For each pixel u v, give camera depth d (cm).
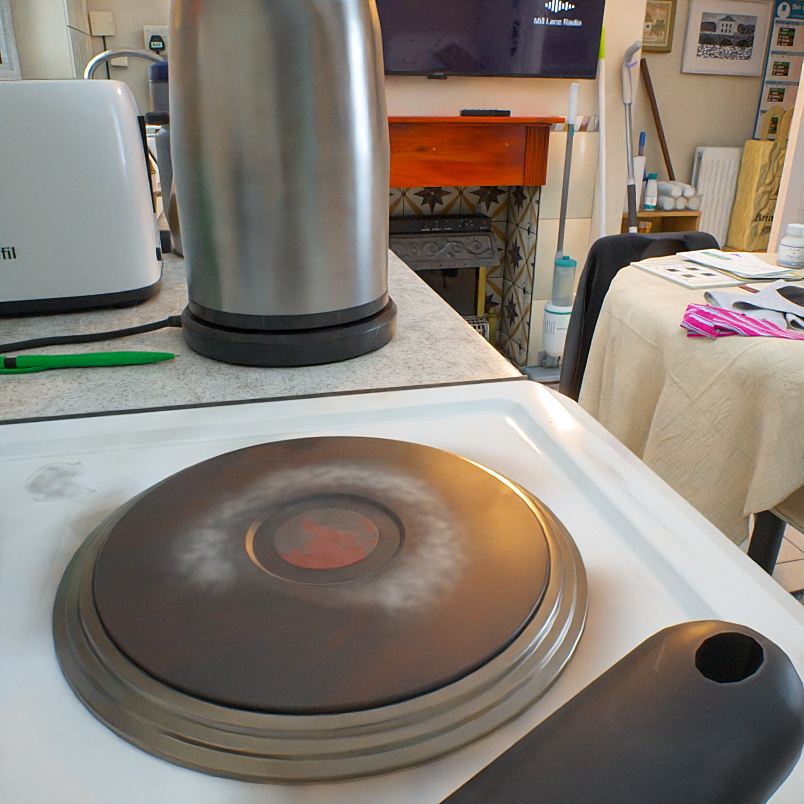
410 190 292.8
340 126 44.7
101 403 43.4
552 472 36.2
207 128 43.9
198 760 19.9
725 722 10.5
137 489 34.2
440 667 22.1
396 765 19.9
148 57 173.0
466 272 310.2
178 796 19.1
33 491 33.9
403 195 293.2
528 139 259.6
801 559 181.9
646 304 119.6
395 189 291.3
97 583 25.7
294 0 41.2
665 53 307.9
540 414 41.5
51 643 24.5
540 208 275.5
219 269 47.6
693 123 324.1
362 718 20.5
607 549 30.0
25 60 187.7
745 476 108.2
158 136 89.2
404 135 250.1
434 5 229.1
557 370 289.1
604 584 27.7
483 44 238.5
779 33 315.5
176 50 44.1
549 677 23.0
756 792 10.1
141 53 172.1
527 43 241.6
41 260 58.0
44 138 54.8
